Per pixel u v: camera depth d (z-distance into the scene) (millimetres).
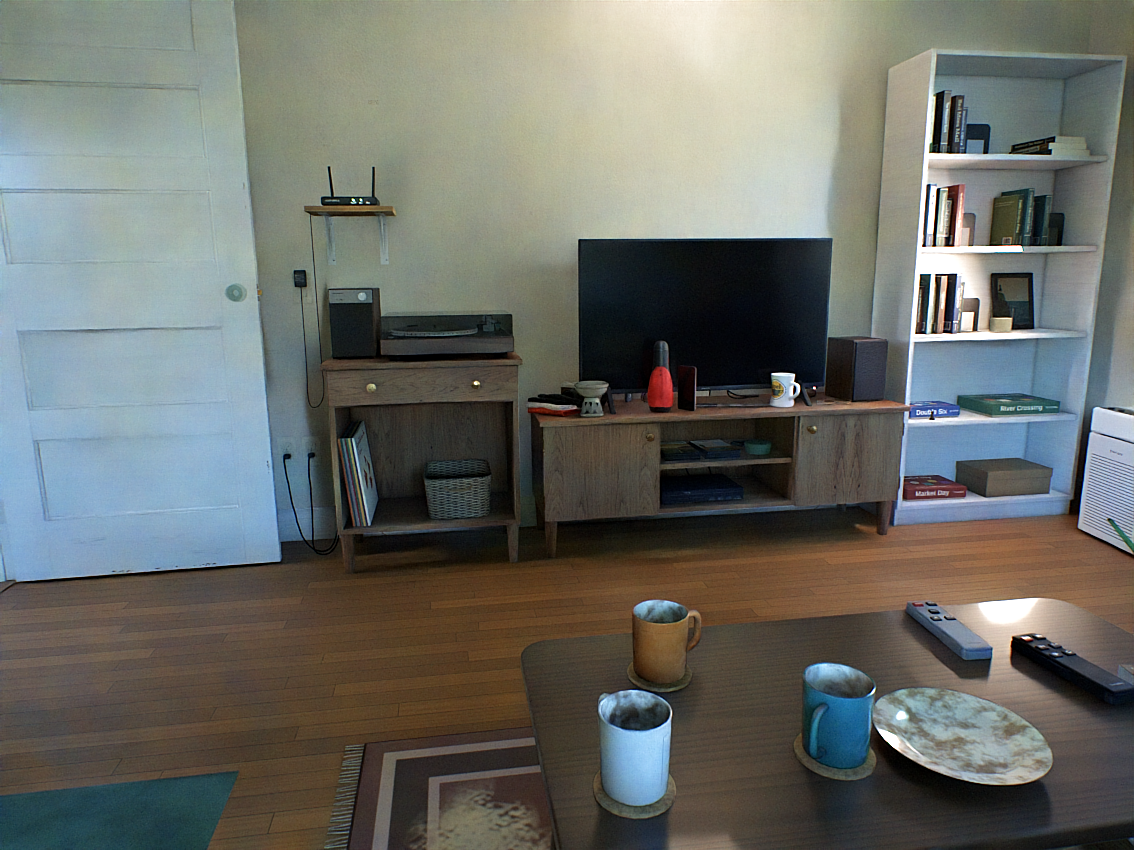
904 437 2932
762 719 996
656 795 829
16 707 1801
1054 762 902
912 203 2813
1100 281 3050
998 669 1114
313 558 2738
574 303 2933
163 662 2005
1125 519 2673
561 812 828
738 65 2862
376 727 1703
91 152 2346
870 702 873
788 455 2809
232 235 2454
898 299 2923
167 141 2380
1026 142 2955
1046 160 2839
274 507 2640
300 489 2902
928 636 1218
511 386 2520
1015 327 3151
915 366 3172
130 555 2578
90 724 1728
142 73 2322
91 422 2477
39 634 2172
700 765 905
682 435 3068
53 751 1630
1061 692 1052
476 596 2395
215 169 2409
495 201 2816
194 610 2318
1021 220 2970
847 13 2889
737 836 790
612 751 822
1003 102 3017
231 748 1633
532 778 1515
